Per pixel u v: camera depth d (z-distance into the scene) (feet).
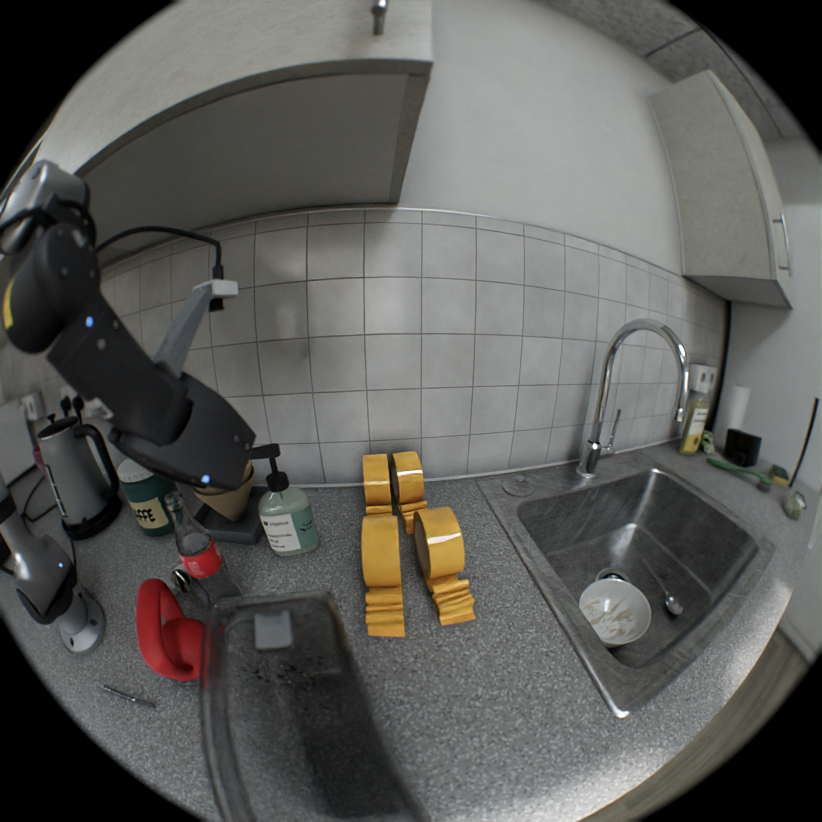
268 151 0.648
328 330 1.491
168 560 0.907
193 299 0.620
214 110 0.331
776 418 1.360
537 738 0.358
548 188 1.421
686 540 1.351
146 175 0.451
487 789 0.208
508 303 1.602
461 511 1.553
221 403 0.685
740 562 0.793
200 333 1.345
